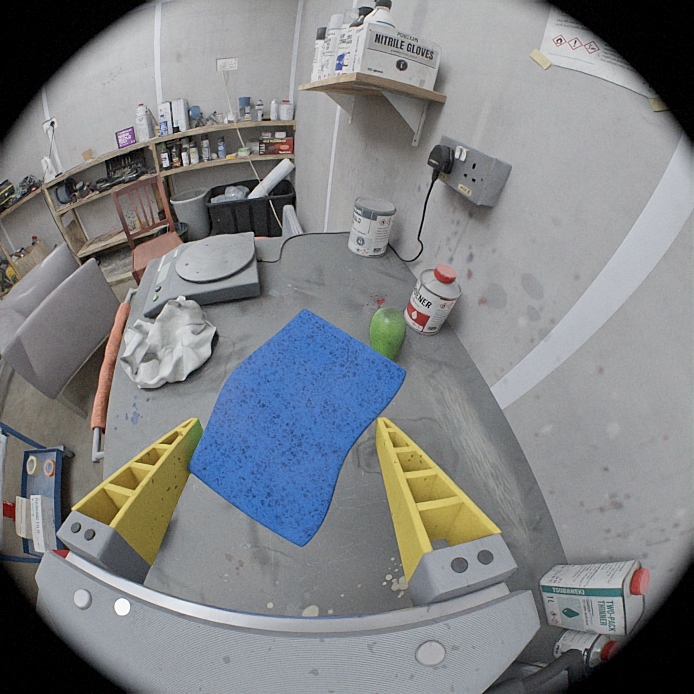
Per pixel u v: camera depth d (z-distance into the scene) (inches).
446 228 18.36
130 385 13.48
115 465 10.35
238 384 4.30
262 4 25.27
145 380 12.97
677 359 4.71
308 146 51.91
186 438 3.86
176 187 71.25
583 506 9.41
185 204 67.76
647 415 6.26
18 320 23.39
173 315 15.84
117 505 2.37
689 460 3.58
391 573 9.75
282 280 21.18
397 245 26.17
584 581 6.01
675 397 4.80
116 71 24.30
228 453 3.83
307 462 4.01
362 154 28.05
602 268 7.90
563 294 10.49
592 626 3.84
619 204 5.91
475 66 8.87
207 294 17.29
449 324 20.71
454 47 9.05
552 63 4.57
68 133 30.37
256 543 9.93
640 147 3.51
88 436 37.65
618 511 6.99
